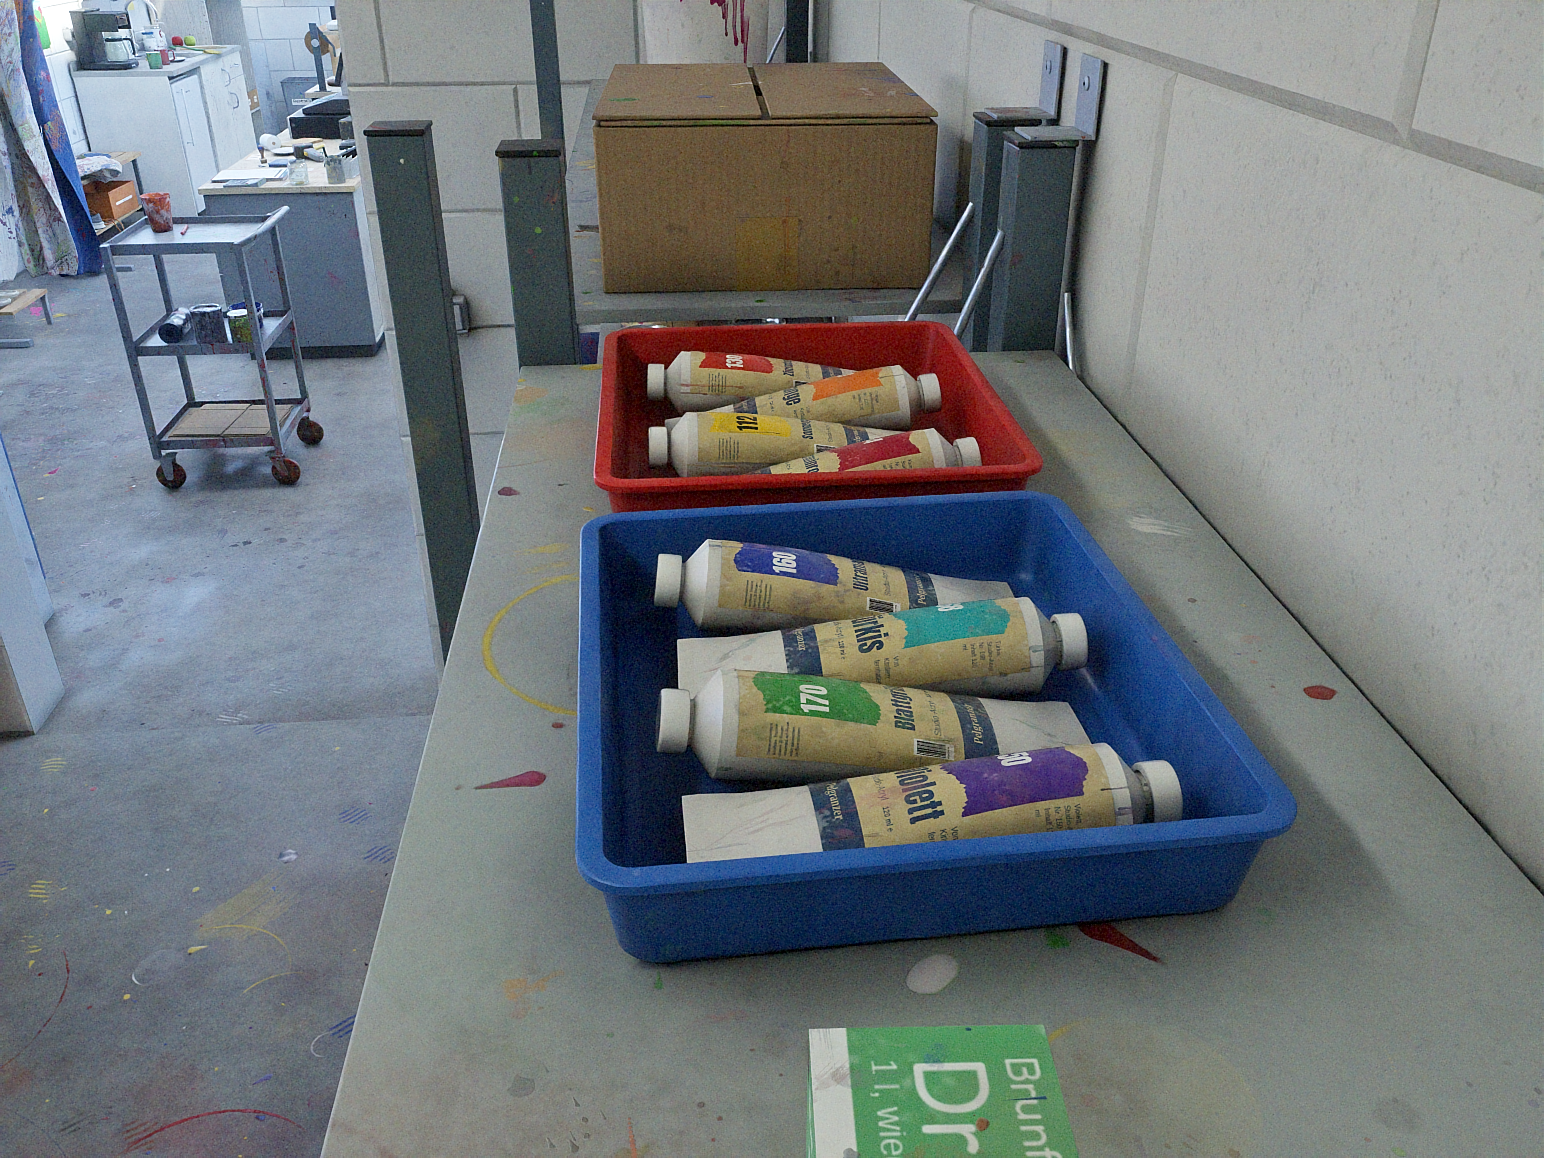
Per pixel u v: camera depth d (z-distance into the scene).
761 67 1.243
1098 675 0.515
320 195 5.379
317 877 2.704
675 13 1.957
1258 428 0.637
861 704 0.446
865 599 0.532
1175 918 0.406
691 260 1.031
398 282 0.936
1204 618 0.574
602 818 0.382
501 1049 0.360
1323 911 0.409
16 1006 2.391
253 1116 2.175
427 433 0.994
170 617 3.675
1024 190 0.857
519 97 2.562
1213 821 0.379
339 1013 2.375
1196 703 0.437
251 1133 2.146
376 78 2.519
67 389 5.365
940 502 0.578
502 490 0.697
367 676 3.397
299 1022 2.356
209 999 2.406
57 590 3.818
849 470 0.635
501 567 0.617
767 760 0.438
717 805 0.429
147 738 3.149
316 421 4.791
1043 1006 0.374
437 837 0.441
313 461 4.683
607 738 0.437
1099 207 0.852
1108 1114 0.341
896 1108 0.259
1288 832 0.443
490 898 0.414
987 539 0.588
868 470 0.609
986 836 0.399
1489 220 0.454
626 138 0.983
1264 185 0.620
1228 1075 0.352
